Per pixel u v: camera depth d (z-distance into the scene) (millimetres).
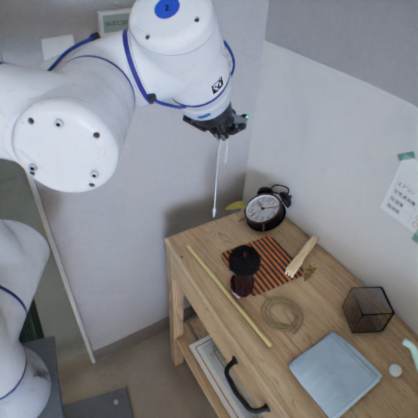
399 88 684
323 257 996
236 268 769
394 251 815
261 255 988
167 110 955
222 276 926
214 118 575
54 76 334
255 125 1140
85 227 1040
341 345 774
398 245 801
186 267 945
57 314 1629
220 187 1245
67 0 682
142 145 978
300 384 715
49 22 690
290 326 820
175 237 1033
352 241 923
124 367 1450
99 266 1161
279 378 724
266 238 1043
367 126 781
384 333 812
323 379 706
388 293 866
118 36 430
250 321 816
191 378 1428
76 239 1048
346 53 768
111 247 1140
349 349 767
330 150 896
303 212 1060
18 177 2459
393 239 808
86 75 352
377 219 832
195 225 1294
